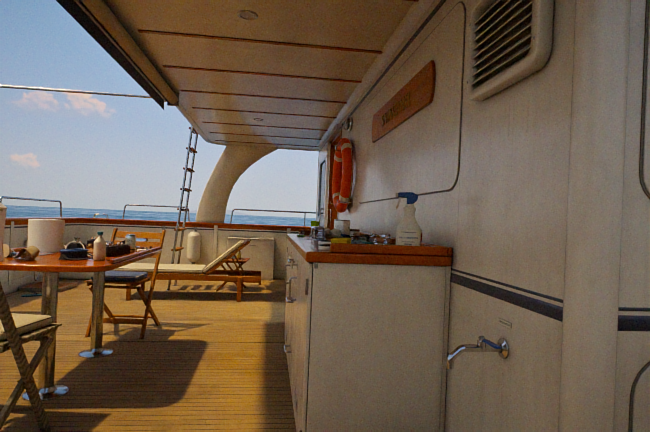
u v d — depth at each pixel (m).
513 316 1.285
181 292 5.707
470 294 1.559
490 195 1.448
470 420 1.520
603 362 0.976
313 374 1.664
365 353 1.688
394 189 2.540
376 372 1.693
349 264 1.679
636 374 1.008
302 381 1.704
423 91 2.070
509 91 1.358
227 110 4.579
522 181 1.268
